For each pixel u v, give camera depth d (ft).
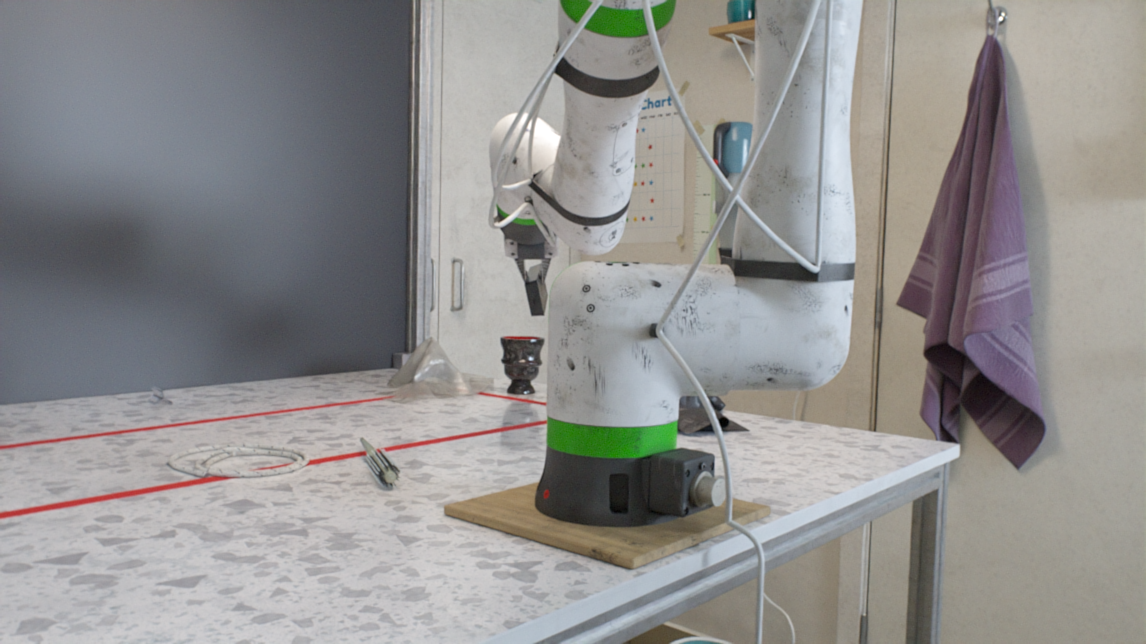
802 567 7.690
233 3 5.902
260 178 6.122
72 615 2.206
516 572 2.582
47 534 2.816
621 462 2.945
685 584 2.821
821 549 7.569
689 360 2.954
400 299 7.073
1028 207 6.442
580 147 3.623
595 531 2.872
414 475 3.680
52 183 5.161
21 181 5.042
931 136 6.873
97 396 5.408
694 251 8.292
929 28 6.855
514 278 8.553
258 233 6.136
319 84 6.416
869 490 3.772
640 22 3.077
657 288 2.966
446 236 7.922
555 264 8.949
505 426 4.783
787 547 3.348
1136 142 5.995
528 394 5.888
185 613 2.235
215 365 5.964
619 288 2.953
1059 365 6.345
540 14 8.583
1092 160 6.168
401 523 3.023
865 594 7.326
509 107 8.369
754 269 3.015
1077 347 6.267
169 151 5.649
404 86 6.974
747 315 2.975
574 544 2.755
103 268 5.398
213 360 5.952
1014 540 6.579
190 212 5.774
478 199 8.164
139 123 5.502
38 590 2.359
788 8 2.915
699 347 2.942
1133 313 6.039
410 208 7.047
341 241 6.635
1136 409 6.047
